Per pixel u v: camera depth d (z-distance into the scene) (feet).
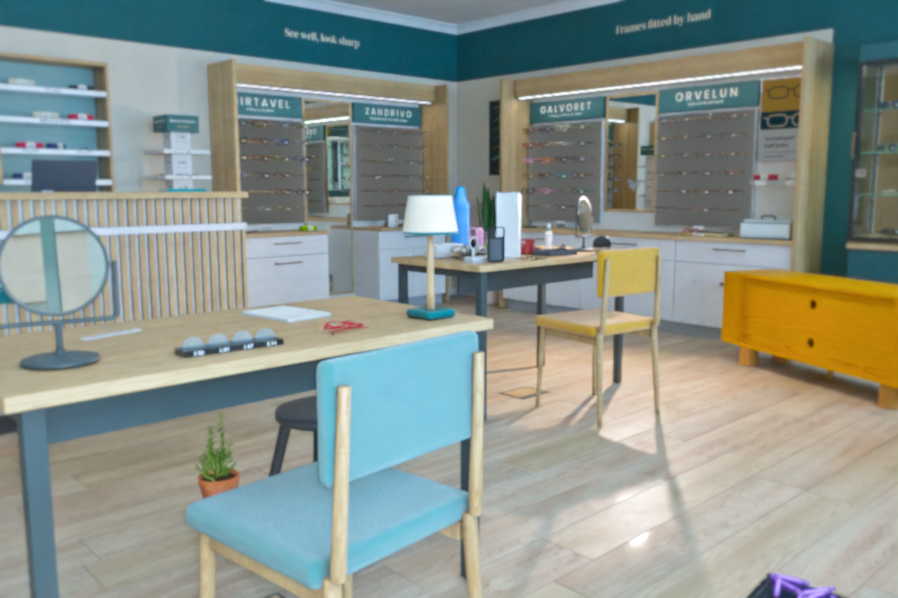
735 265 18.239
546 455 10.762
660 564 7.645
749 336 16.034
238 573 7.484
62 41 17.869
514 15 23.852
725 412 12.804
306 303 8.005
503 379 15.037
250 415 12.679
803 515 8.784
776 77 18.373
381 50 23.939
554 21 22.982
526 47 23.844
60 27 17.813
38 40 17.534
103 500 9.236
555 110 23.018
